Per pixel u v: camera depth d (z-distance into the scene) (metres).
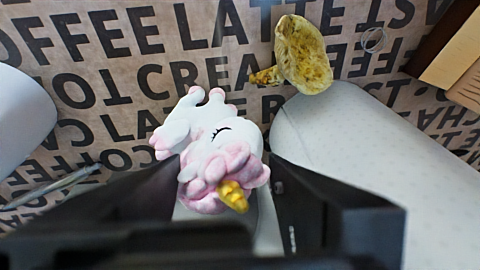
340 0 0.162
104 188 0.073
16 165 0.152
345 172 0.123
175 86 0.187
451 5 0.171
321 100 0.178
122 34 0.158
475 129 0.265
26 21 0.147
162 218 0.098
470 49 0.173
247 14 0.160
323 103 0.173
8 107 0.142
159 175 0.094
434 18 0.178
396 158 0.114
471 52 0.175
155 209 0.090
